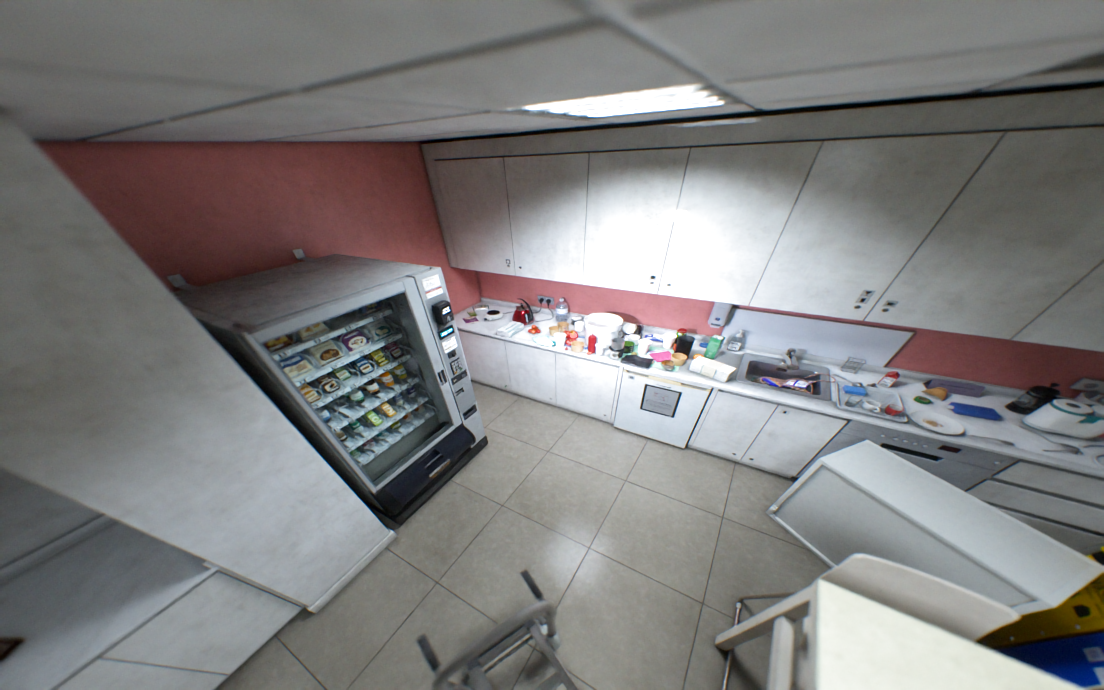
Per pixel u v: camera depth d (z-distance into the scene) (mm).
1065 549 1295
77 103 633
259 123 1034
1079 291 1345
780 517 2094
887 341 2020
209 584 1304
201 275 1662
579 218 2137
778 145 1492
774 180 1573
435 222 2695
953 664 807
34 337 757
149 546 1361
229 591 1381
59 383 810
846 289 1707
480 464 2611
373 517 1907
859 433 1878
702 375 2216
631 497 2304
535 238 2384
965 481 1769
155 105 689
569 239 2263
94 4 276
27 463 813
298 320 1229
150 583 1238
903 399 1926
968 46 551
